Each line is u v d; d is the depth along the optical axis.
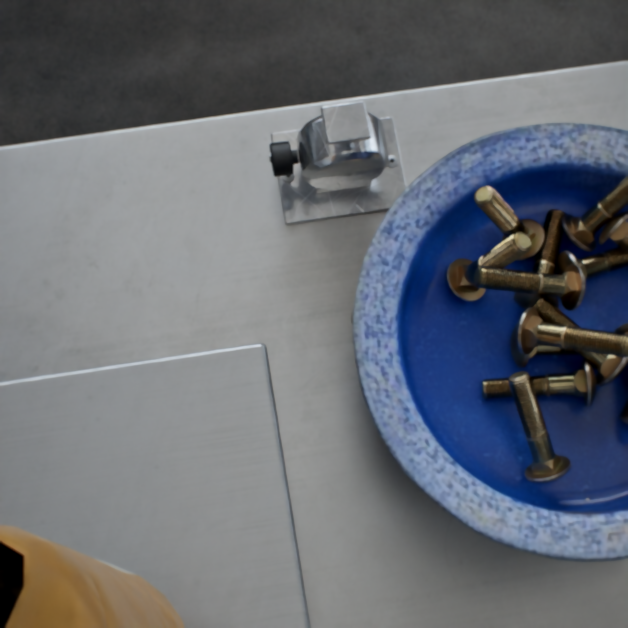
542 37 1.744
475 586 0.713
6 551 0.514
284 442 0.731
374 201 0.767
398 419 0.638
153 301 0.751
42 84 1.706
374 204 0.767
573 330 0.638
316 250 0.761
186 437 0.640
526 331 0.648
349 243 0.763
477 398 0.677
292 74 1.719
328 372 0.742
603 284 0.696
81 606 0.359
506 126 0.786
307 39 1.733
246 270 0.757
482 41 1.739
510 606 0.710
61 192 0.767
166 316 0.748
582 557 0.621
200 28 1.733
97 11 1.736
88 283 0.752
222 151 0.776
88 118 1.695
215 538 0.627
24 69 1.711
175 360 0.650
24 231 0.760
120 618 0.396
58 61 1.715
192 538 0.627
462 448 0.670
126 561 0.623
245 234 0.763
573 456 0.670
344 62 1.726
